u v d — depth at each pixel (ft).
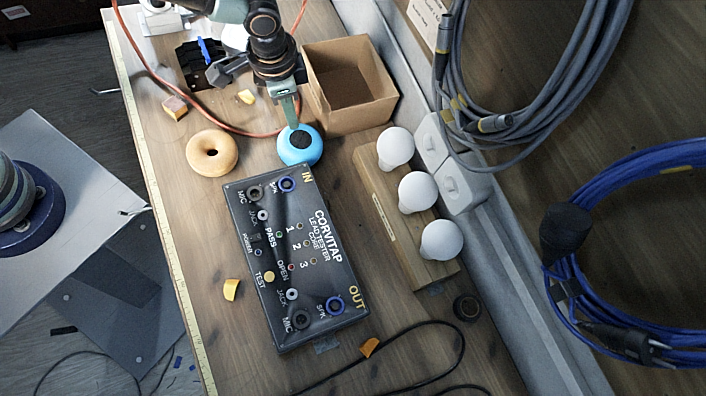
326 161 2.659
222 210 2.392
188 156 2.357
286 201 2.264
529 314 2.035
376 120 2.750
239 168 2.517
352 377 2.178
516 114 1.499
